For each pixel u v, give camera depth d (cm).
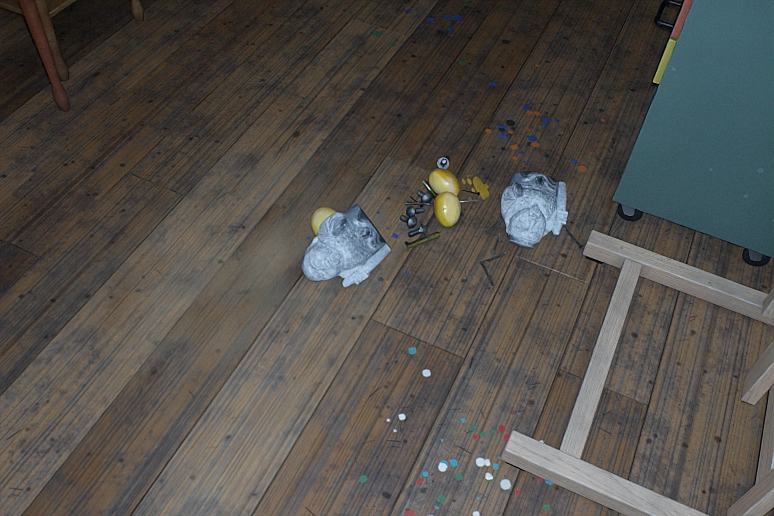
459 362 148.9
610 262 165.3
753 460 138.3
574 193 182.0
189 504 127.4
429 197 175.0
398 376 146.1
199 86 201.0
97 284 156.5
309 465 133.2
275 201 175.6
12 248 161.5
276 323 152.6
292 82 204.3
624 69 216.8
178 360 145.8
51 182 175.0
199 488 129.4
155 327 150.4
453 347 151.2
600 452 137.9
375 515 128.0
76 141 184.5
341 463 133.8
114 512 125.8
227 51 211.9
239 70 206.6
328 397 142.3
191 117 192.7
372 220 172.6
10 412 136.5
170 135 187.8
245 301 155.8
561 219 166.0
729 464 137.5
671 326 157.5
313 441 136.3
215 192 175.7
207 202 173.5
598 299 161.2
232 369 145.1
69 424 135.7
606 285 163.8
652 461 137.2
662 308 160.5
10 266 158.3
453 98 203.6
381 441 137.0
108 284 156.7
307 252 156.3
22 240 163.1
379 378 145.6
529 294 161.0
